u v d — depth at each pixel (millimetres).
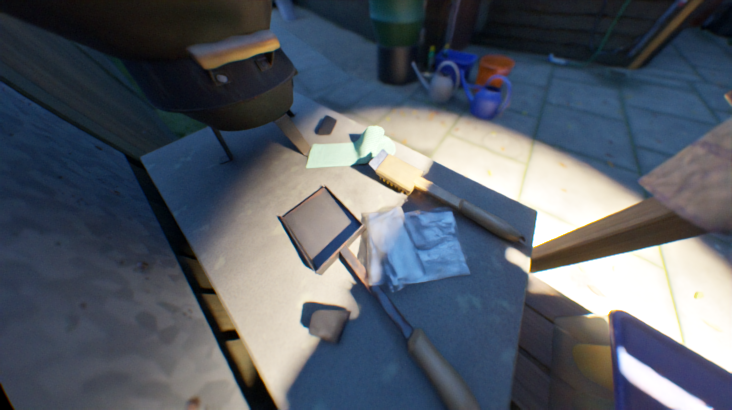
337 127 515
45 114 309
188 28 213
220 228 325
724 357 551
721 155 158
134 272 201
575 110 1417
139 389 132
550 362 389
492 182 985
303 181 390
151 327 170
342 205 343
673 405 249
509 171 1033
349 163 417
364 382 204
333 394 199
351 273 273
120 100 911
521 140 1204
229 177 401
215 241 310
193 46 200
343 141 475
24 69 426
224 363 194
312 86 1776
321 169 412
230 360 233
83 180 255
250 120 334
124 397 123
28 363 102
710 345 570
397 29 1408
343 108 1508
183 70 246
